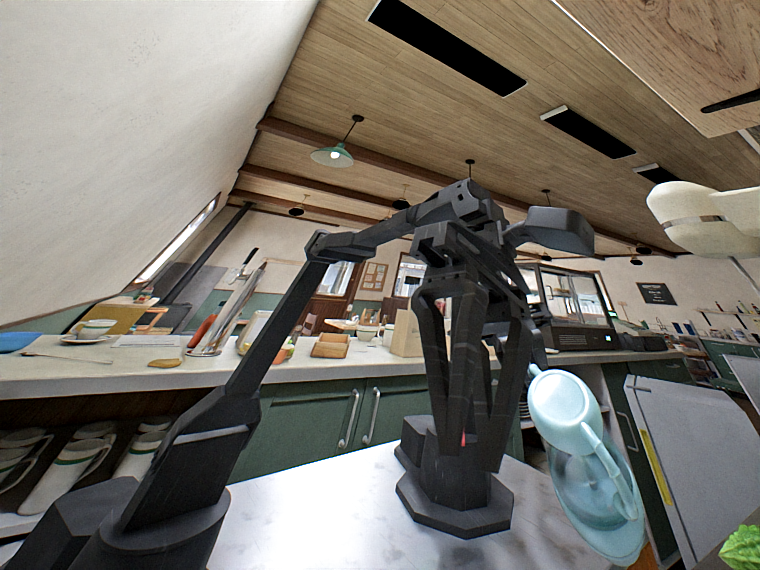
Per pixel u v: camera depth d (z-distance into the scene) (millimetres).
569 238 192
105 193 917
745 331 4606
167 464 277
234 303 1011
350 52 1696
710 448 994
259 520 355
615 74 1675
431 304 172
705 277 5507
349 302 5567
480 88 1887
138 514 252
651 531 1179
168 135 1015
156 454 286
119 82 611
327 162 2011
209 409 307
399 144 2705
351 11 1443
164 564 230
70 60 475
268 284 5012
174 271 4410
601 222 4516
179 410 1007
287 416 802
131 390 672
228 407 317
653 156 2501
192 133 1208
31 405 860
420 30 1448
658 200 458
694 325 5216
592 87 1789
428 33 1460
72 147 629
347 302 5623
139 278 3259
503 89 1798
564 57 1593
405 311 1276
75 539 261
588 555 350
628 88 1770
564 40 1491
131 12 511
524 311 211
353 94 2064
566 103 1951
